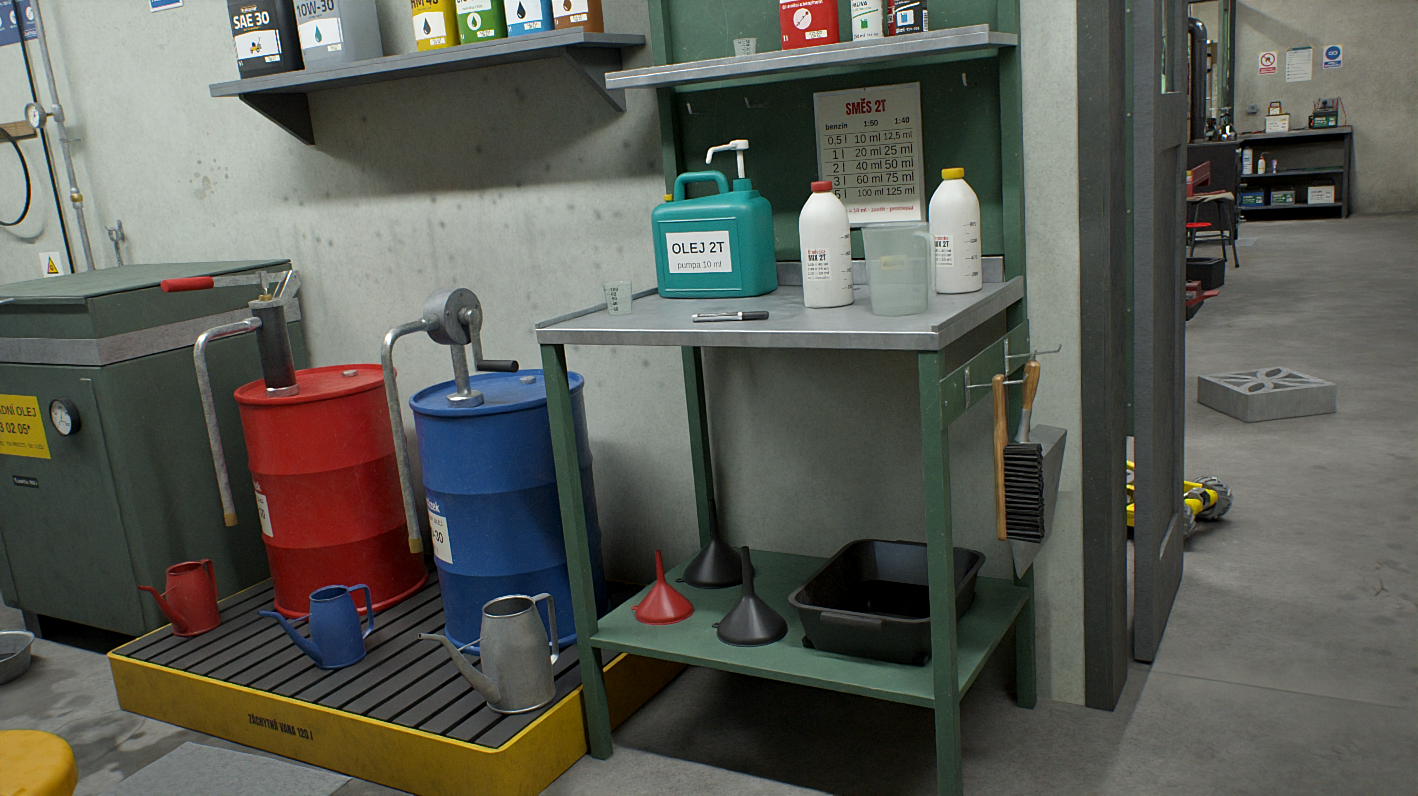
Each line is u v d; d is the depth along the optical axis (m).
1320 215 10.540
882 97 2.266
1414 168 10.171
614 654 2.513
